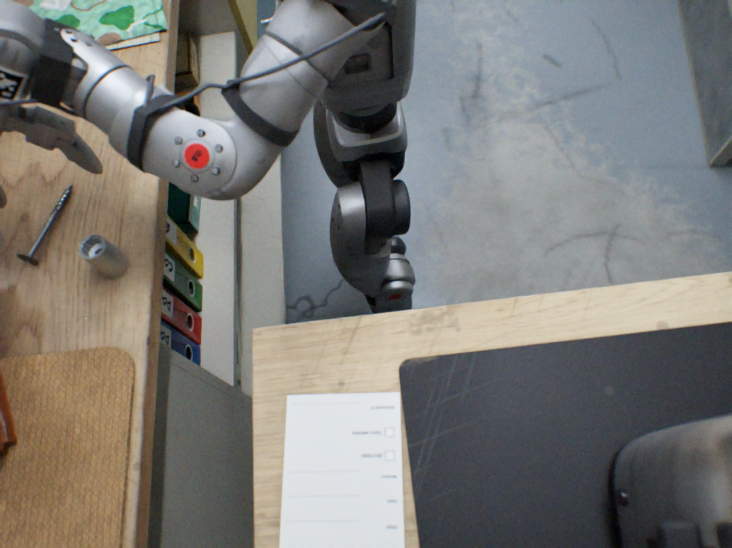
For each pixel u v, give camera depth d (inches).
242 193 18.77
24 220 24.28
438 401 19.65
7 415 20.32
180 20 47.90
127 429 20.09
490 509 18.14
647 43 70.04
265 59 17.17
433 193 63.84
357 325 21.14
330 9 16.78
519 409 19.32
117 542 18.60
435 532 18.00
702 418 18.73
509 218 61.79
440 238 61.48
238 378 51.11
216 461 30.71
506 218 61.82
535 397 19.44
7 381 21.20
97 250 21.91
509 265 59.55
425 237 61.68
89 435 20.12
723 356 19.48
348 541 18.09
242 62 52.99
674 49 69.32
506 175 64.02
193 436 27.92
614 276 58.11
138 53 27.75
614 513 17.54
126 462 19.67
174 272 34.80
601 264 58.76
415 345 20.65
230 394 34.58
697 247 58.66
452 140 66.55
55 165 25.35
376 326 21.06
